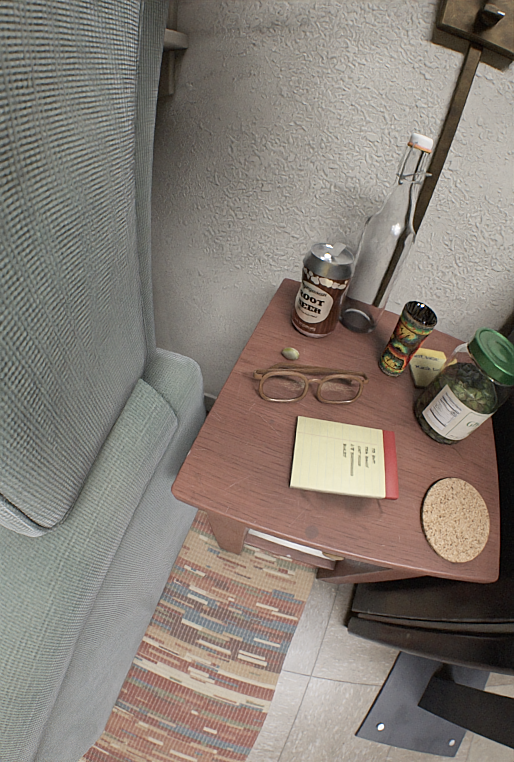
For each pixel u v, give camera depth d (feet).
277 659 1.873
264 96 0.967
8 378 0.353
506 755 1.004
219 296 2.043
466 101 0.705
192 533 2.473
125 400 0.856
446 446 1.092
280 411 1.110
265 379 1.063
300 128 1.059
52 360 0.463
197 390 1.318
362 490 0.924
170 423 1.032
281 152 1.180
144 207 0.808
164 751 1.210
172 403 1.164
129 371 0.827
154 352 1.255
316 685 1.742
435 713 1.317
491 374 0.790
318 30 0.659
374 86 0.805
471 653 0.744
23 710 0.337
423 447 1.079
